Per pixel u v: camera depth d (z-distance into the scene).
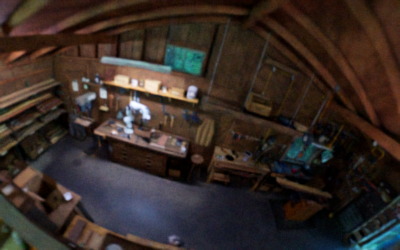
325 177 3.418
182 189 3.149
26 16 0.486
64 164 2.607
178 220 2.478
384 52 0.442
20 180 1.183
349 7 0.401
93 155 3.178
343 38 0.792
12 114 1.552
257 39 2.184
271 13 1.349
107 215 2.117
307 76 2.374
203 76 2.726
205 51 2.397
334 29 0.793
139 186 2.899
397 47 0.364
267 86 2.602
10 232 0.651
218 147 3.410
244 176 3.125
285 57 2.269
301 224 2.752
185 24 2.241
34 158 2.224
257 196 3.410
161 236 2.120
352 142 2.997
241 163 3.085
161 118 3.148
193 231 2.347
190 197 3.012
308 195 2.524
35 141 2.455
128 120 2.839
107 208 2.231
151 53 2.553
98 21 1.560
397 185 1.633
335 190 3.186
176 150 2.952
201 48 2.374
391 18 0.282
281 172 3.104
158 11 1.535
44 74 2.391
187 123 3.156
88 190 2.372
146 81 2.542
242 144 3.343
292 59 2.224
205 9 1.498
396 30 0.301
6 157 1.587
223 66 2.507
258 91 2.676
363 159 2.567
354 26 0.571
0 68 1.197
